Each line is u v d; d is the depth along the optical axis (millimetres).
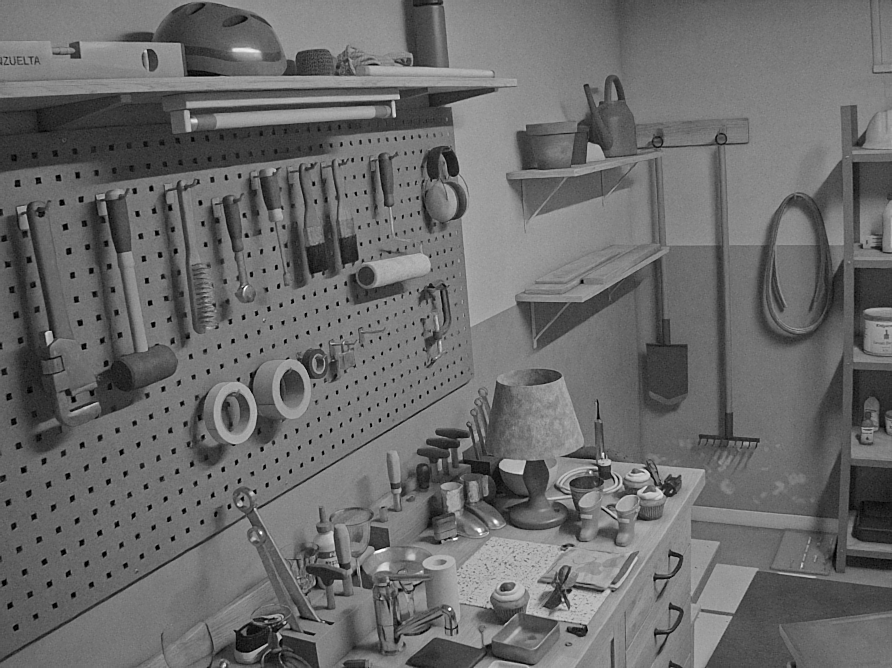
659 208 3747
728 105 3599
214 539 1704
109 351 1449
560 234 3188
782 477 3831
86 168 1395
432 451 2253
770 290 3615
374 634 1720
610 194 3651
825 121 3436
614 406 3755
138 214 1524
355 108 1781
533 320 2987
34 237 1268
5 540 1274
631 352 3939
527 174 2755
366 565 1946
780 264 3645
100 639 1457
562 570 1751
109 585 1449
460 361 2511
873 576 3373
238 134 1706
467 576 1918
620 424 3833
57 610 1355
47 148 1327
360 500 2138
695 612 2561
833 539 3711
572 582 1760
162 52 1281
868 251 3257
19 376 1296
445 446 2295
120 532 1471
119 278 1464
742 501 3940
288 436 1863
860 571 3425
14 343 1288
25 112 1313
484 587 1864
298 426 1891
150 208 1519
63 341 1297
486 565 1960
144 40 1516
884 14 3312
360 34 2087
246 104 1479
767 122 3542
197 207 1618
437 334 2312
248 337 1749
